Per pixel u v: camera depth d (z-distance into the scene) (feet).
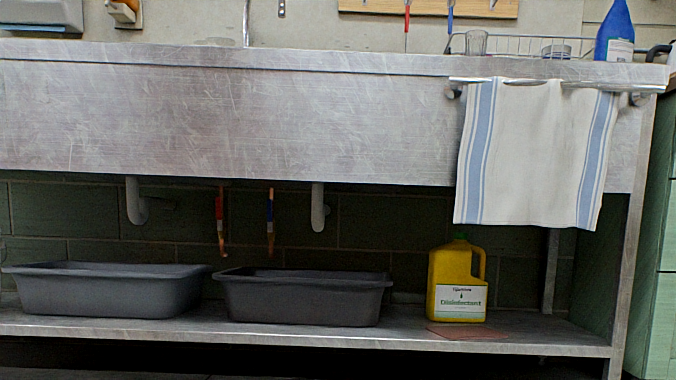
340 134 4.327
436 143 4.338
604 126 4.062
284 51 4.197
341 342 4.694
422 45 6.194
